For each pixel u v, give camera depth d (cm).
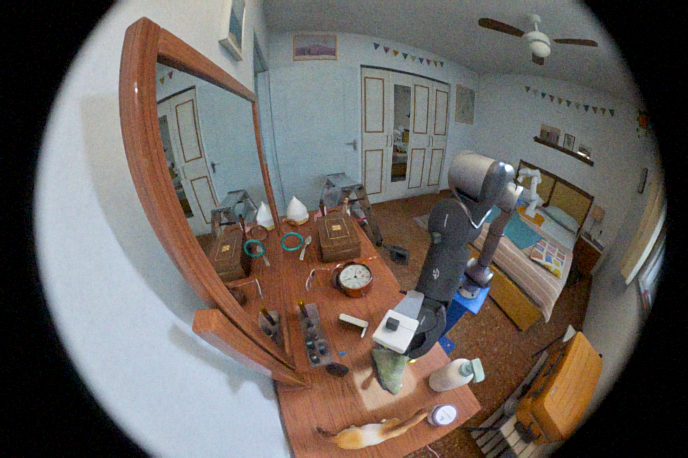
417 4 73.8
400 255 179.9
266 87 151.0
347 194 152.4
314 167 211.8
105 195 5.6
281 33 124.9
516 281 95.0
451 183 22.0
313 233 89.5
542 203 159.1
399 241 204.4
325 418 22.6
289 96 161.5
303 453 12.7
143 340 6.1
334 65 165.6
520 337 77.5
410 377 31.6
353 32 144.0
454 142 273.4
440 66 195.3
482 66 174.2
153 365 5.4
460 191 21.4
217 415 8.4
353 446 12.0
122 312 5.0
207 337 10.5
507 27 43.6
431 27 109.5
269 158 191.2
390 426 15.3
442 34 118.7
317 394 28.5
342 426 20.7
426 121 240.1
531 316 73.5
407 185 287.4
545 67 77.1
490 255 42.4
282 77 147.8
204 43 18.9
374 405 25.7
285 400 25.9
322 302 55.0
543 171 159.0
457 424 15.9
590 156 73.8
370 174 255.6
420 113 230.2
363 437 13.6
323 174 219.9
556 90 91.4
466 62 181.5
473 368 18.5
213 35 21.2
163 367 6.5
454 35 112.6
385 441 16.2
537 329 75.2
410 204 284.8
